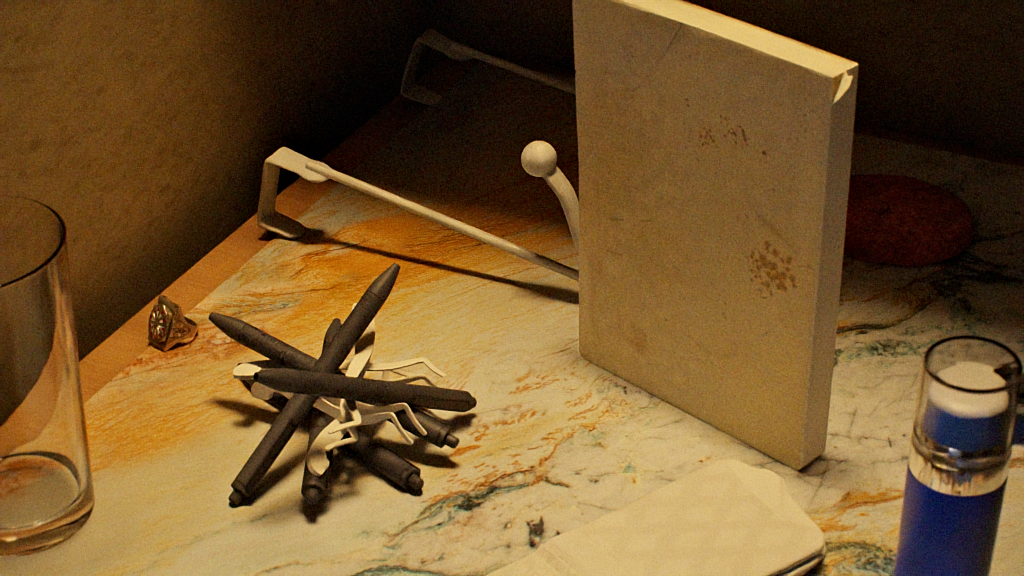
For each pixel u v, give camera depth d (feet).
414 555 2.713
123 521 2.789
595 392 3.066
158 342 3.194
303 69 3.856
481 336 3.220
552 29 4.178
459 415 3.018
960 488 2.235
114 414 3.035
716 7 3.961
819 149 2.573
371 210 3.616
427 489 2.849
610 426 2.983
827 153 2.564
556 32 4.178
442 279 3.387
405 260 3.448
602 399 3.049
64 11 3.073
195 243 3.621
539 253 3.461
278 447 2.832
